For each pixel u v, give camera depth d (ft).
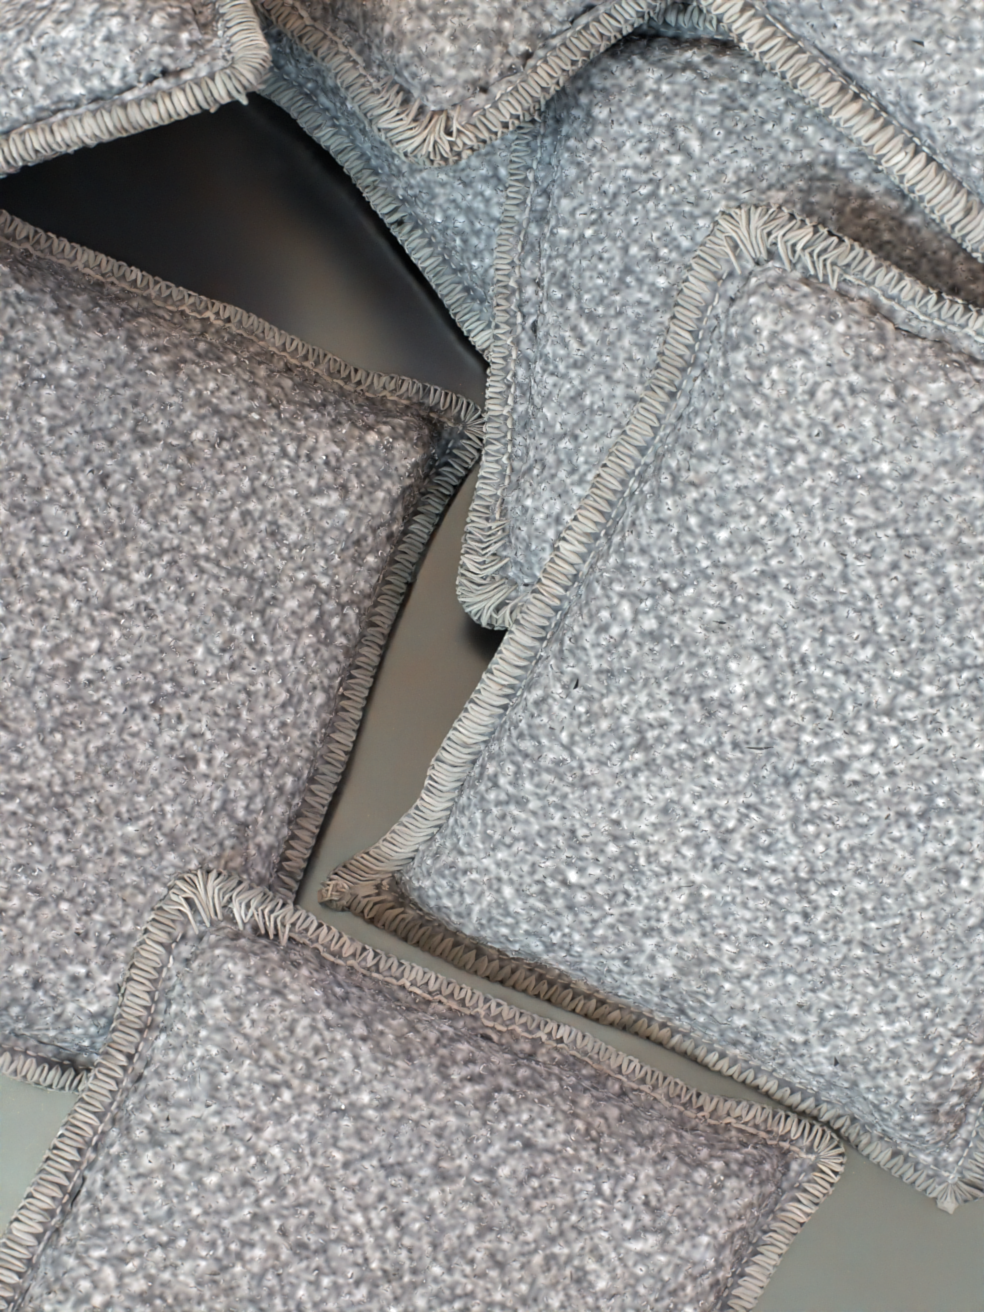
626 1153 1.234
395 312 1.418
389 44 1.212
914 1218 1.314
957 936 1.217
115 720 1.236
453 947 1.326
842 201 1.222
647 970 1.264
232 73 1.078
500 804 1.262
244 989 1.206
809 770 1.205
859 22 1.119
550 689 1.239
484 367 1.412
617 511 1.227
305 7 1.257
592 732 1.228
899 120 1.134
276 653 1.282
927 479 1.147
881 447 1.146
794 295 1.153
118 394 1.250
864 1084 1.255
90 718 1.230
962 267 1.212
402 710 1.369
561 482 1.272
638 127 1.242
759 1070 1.306
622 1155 1.232
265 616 1.280
